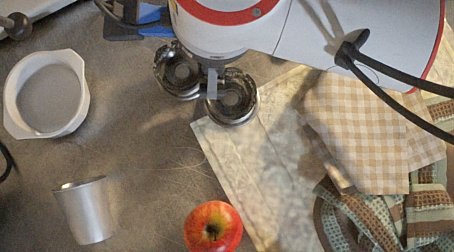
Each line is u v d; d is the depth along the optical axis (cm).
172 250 73.6
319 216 73.7
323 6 38.3
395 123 73.8
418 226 70.6
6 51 77.9
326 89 74.2
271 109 76.4
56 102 75.6
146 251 73.6
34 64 73.2
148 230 74.0
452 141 28.2
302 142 75.7
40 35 78.3
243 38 40.2
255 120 76.1
